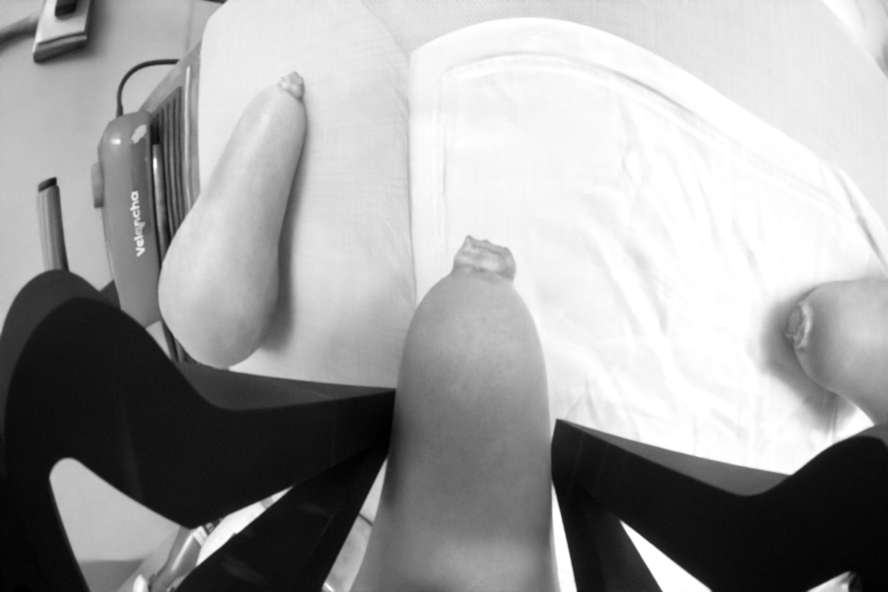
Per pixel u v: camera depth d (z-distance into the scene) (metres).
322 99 0.109
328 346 0.152
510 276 0.060
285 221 0.138
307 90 0.111
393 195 0.112
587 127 0.079
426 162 0.102
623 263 0.087
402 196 0.110
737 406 0.081
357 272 0.129
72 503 0.153
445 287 0.057
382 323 0.132
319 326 0.150
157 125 0.183
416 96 0.095
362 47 0.096
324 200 0.125
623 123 0.074
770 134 0.051
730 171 0.063
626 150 0.077
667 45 0.060
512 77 0.082
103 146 0.125
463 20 0.081
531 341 0.053
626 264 0.087
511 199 0.096
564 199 0.089
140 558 0.271
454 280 0.058
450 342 0.051
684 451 0.095
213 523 0.321
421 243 0.112
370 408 0.056
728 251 0.070
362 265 0.127
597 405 0.105
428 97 0.094
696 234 0.074
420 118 0.097
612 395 0.102
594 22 0.067
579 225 0.090
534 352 0.053
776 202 0.057
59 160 0.125
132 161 0.154
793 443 0.069
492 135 0.091
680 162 0.070
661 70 0.063
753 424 0.079
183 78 0.157
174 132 0.173
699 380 0.086
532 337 0.053
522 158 0.090
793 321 0.055
